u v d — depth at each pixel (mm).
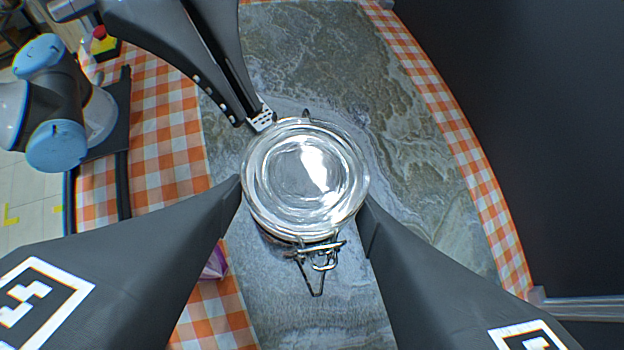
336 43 632
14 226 915
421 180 521
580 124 327
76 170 386
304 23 644
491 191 554
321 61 595
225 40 104
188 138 461
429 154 551
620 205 268
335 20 675
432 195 513
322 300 398
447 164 552
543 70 374
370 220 93
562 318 359
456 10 531
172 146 449
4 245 856
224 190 88
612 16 214
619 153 262
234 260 397
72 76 262
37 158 206
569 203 375
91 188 383
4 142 166
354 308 401
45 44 225
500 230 517
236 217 425
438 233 482
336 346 370
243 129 488
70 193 352
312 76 570
